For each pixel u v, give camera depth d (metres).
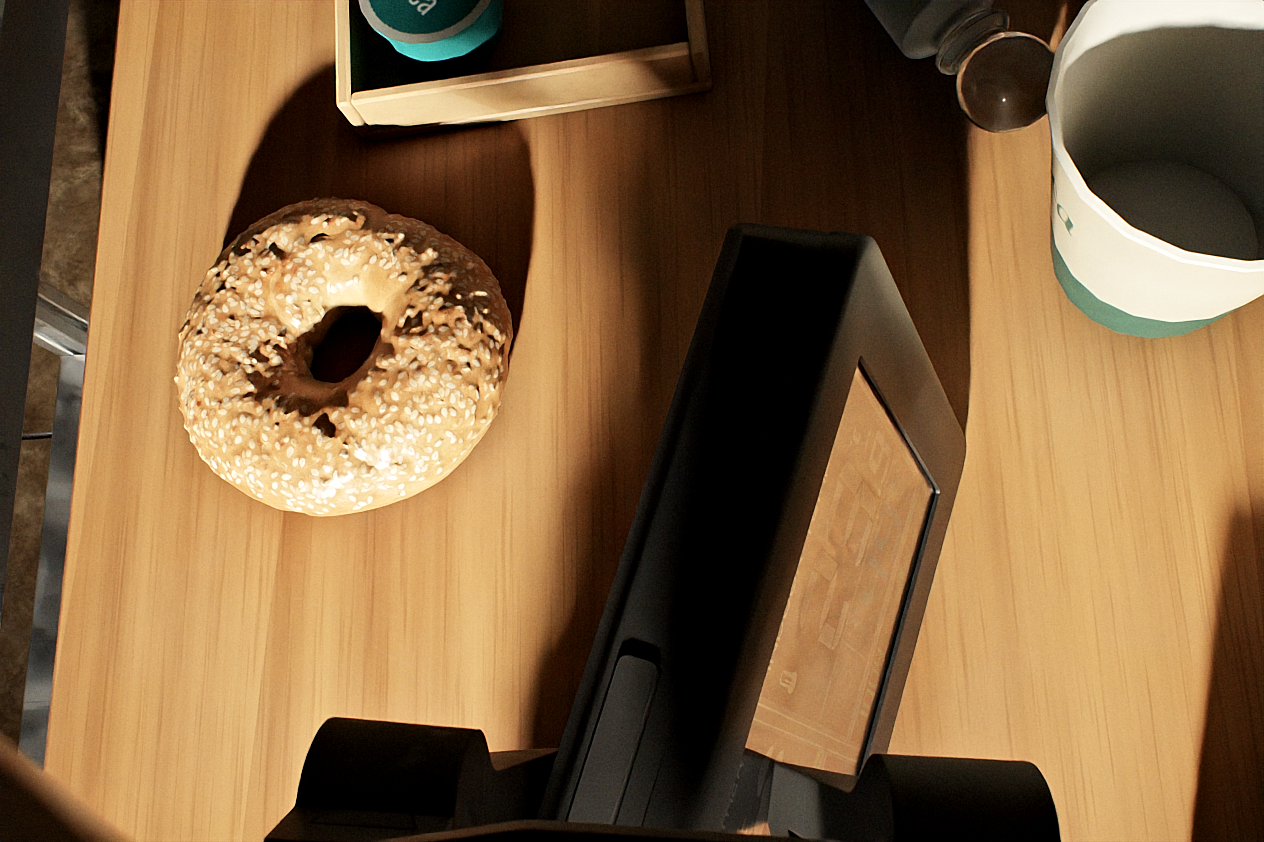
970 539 0.312
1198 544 0.303
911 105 0.346
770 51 0.357
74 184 1.486
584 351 0.342
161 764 0.330
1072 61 0.267
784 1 0.360
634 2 0.363
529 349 0.344
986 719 0.300
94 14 1.548
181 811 0.326
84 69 1.528
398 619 0.330
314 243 0.336
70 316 1.230
